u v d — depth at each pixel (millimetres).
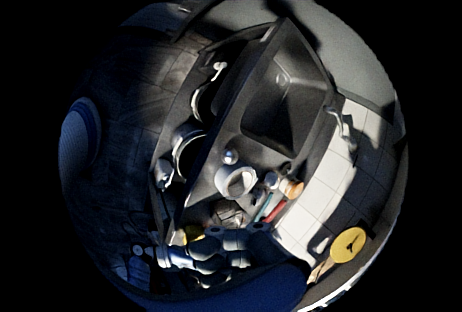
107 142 826
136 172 1092
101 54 387
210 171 389
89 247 792
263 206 610
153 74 825
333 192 530
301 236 582
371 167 397
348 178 486
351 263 242
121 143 913
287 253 84
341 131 416
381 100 305
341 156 534
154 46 695
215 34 669
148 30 565
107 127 780
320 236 509
